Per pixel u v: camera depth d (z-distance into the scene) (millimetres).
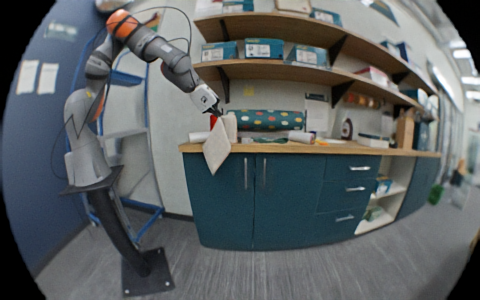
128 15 211
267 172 735
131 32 272
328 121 1005
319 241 876
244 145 668
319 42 756
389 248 651
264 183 706
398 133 732
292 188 755
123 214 707
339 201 773
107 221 443
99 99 381
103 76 332
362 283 481
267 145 663
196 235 1140
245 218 823
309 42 792
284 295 581
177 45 871
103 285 335
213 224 850
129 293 398
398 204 843
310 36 703
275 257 916
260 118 847
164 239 1023
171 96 1001
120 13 182
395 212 862
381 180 784
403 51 482
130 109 1033
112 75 556
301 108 993
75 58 440
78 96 258
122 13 188
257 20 597
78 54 455
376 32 660
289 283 669
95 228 832
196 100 577
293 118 838
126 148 1143
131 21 240
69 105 228
